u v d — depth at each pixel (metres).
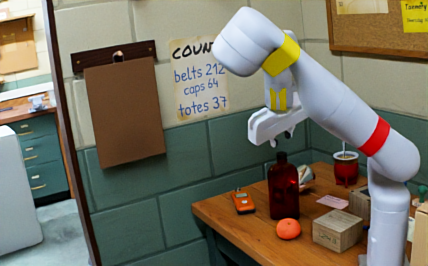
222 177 1.648
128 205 1.485
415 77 1.275
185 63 1.480
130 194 1.480
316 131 1.785
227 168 1.649
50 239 3.171
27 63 4.007
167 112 1.490
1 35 3.823
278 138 1.740
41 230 3.332
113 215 1.464
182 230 1.607
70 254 2.932
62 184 3.854
